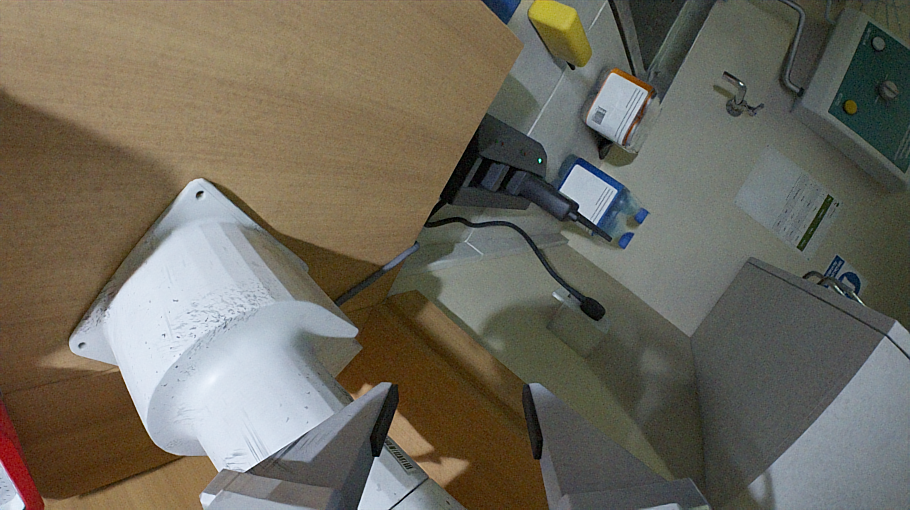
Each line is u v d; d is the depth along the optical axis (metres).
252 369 0.158
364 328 0.424
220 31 0.139
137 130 0.135
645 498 0.062
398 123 0.273
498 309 0.564
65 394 0.160
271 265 0.193
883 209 0.707
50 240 0.122
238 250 0.184
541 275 0.806
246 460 0.136
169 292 0.151
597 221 0.798
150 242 0.165
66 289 0.139
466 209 0.618
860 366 0.253
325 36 0.183
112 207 0.143
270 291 0.173
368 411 0.107
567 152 0.824
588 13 0.516
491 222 0.687
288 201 0.238
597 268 1.154
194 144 0.163
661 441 0.451
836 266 0.797
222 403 0.147
